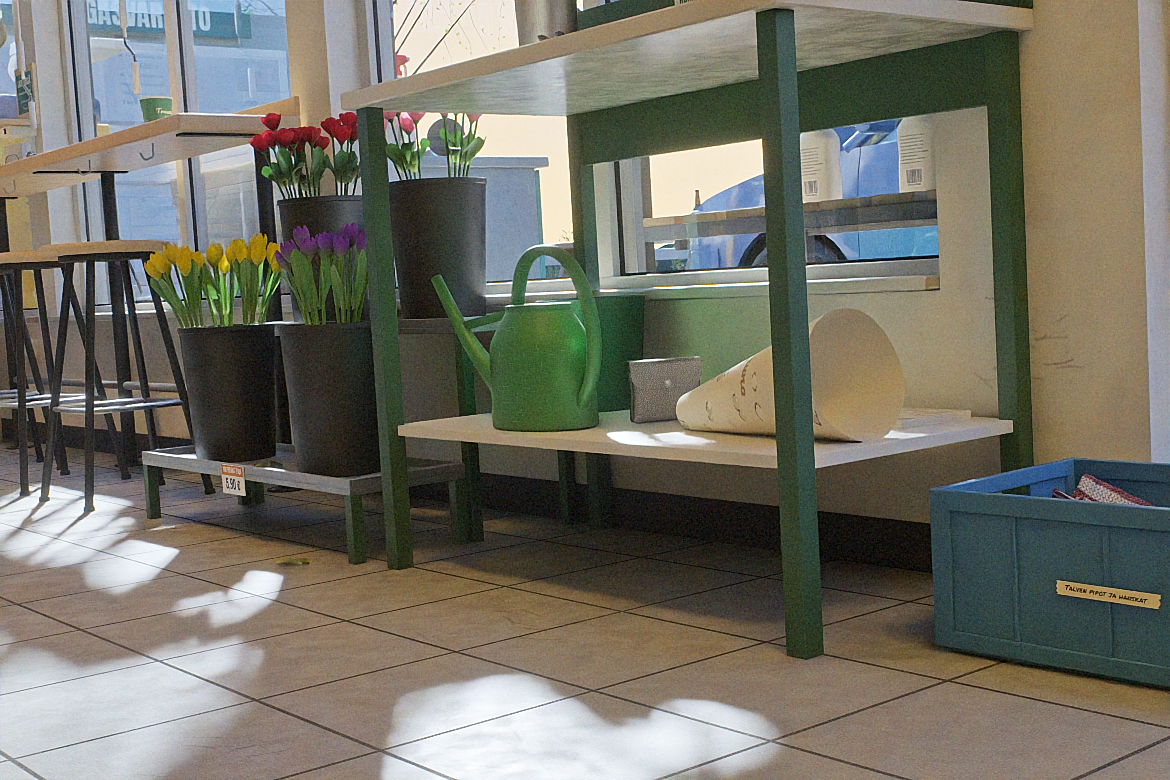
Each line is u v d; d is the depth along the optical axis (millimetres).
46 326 4371
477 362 2601
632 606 2274
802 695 1753
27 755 1693
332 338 2890
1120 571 1710
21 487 4049
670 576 2482
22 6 5343
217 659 2091
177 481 4176
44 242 5390
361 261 2855
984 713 1644
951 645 1894
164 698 1902
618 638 2079
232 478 3110
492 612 2289
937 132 2309
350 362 2906
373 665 2008
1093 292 2125
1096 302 2123
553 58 2166
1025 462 2197
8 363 5423
